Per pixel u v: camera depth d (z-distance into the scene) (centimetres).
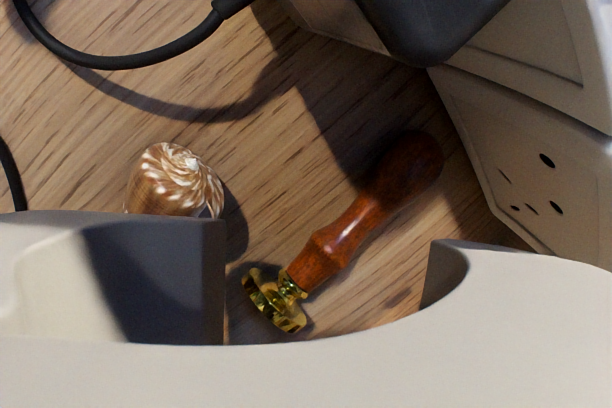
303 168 15.1
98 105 13.0
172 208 11.6
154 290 6.6
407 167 13.7
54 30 11.8
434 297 5.7
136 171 12.0
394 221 16.9
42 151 13.2
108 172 13.9
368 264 17.6
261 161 14.7
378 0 5.2
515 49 7.4
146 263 6.4
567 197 8.8
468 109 12.1
